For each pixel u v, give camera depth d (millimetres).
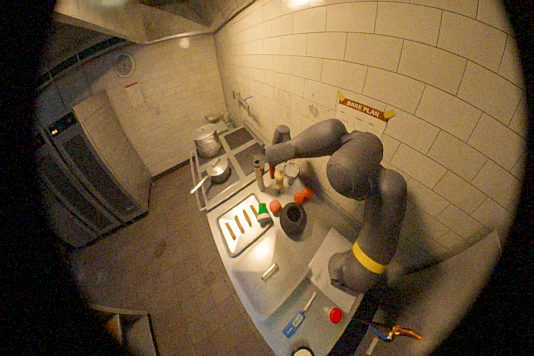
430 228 247
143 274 578
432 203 246
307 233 602
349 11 330
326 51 459
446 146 200
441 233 203
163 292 541
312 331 228
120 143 982
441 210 214
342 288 346
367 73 364
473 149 125
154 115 1436
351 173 212
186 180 1792
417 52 218
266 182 892
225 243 530
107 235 640
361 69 376
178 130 1793
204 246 1068
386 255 187
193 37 1473
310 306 316
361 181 204
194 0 1021
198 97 1870
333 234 571
